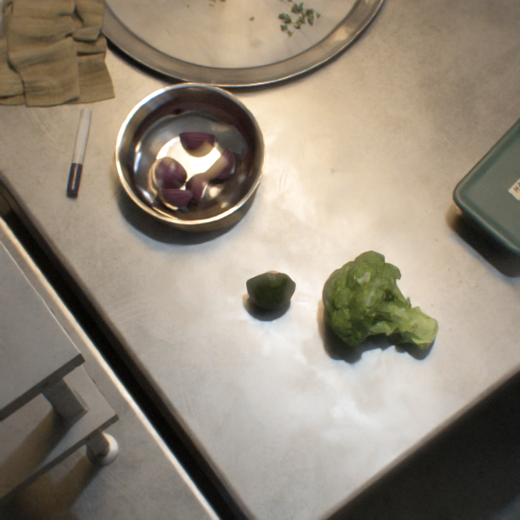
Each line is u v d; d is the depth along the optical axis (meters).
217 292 1.937
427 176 1.993
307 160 1.996
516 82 2.039
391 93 2.029
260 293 1.858
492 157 1.913
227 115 1.986
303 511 1.853
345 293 1.818
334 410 1.893
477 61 2.047
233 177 1.980
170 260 1.948
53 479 1.897
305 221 1.969
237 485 1.861
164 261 1.948
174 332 1.919
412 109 2.023
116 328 1.918
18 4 2.005
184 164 1.988
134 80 2.025
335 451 1.877
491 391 1.906
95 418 1.541
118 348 2.602
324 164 1.995
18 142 1.993
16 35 1.995
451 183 1.991
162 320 1.923
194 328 1.921
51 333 1.200
